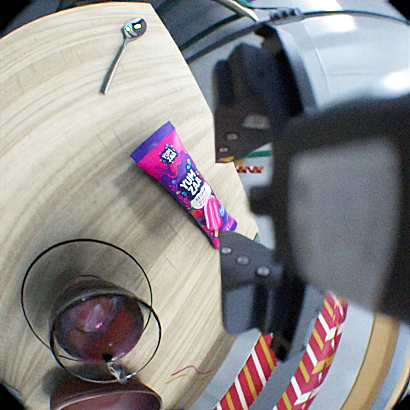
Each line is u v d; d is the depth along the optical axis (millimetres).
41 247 89
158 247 189
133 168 161
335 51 425
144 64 150
